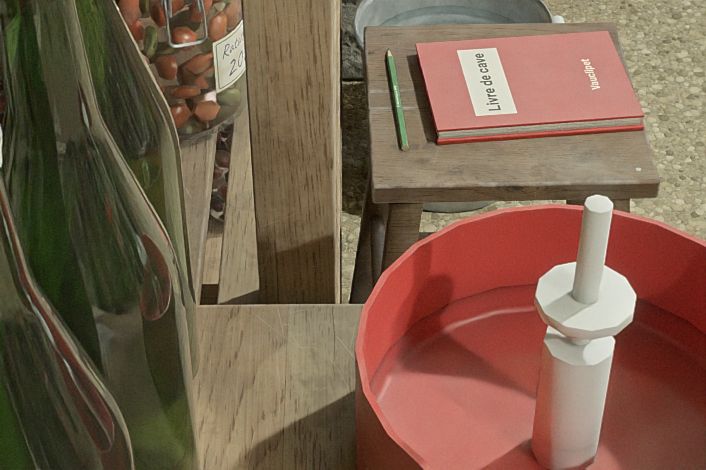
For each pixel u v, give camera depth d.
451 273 0.737
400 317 0.722
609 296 0.632
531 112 1.468
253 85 0.754
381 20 2.081
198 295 0.898
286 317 0.790
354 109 2.266
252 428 0.732
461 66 1.528
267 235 0.823
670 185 2.126
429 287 0.731
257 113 0.766
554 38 1.566
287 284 0.848
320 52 0.740
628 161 1.433
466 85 1.503
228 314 0.792
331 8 0.724
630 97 1.486
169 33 0.931
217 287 0.921
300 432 0.730
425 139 1.461
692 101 2.279
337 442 0.725
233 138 1.007
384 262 1.501
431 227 2.058
